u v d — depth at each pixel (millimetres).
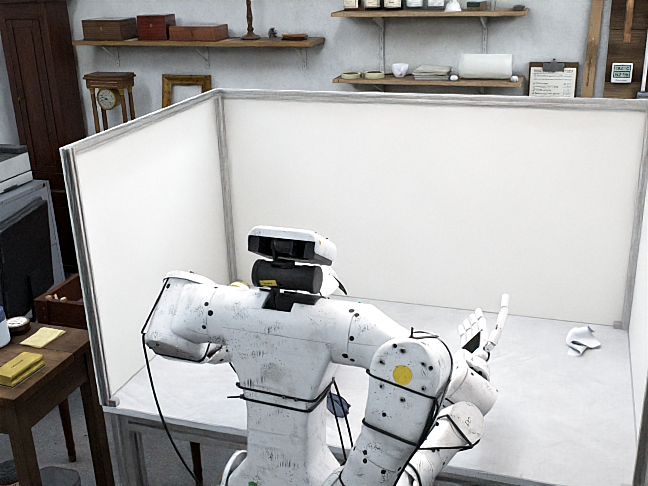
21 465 2052
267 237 1266
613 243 2070
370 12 3671
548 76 3713
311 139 2245
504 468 1580
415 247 2259
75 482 2356
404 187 2205
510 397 1827
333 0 3933
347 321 1196
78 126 4570
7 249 2938
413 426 1133
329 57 4045
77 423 3212
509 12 3465
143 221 1960
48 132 4488
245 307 1256
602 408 1772
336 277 1899
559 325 2164
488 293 2237
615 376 1901
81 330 2297
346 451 1664
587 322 2171
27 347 2207
